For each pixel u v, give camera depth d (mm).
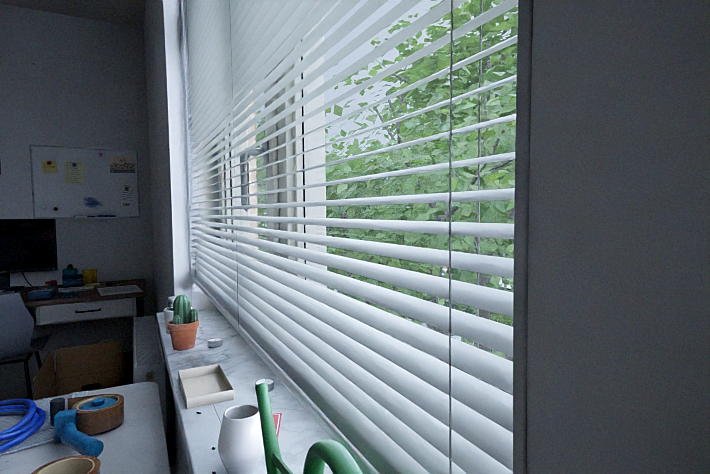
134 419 1056
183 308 1183
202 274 1462
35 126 2844
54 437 952
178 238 1598
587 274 140
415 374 337
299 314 604
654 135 121
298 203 586
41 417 1035
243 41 826
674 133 117
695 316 114
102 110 2997
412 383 361
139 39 3074
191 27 1388
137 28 3066
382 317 402
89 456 811
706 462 113
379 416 402
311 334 580
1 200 2787
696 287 113
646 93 123
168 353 1155
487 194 270
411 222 359
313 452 333
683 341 117
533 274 158
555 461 153
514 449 169
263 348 743
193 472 633
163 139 1839
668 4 118
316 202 529
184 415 804
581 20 139
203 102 1278
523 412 164
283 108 945
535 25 154
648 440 125
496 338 268
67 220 2939
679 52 115
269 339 723
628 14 127
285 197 955
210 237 1300
